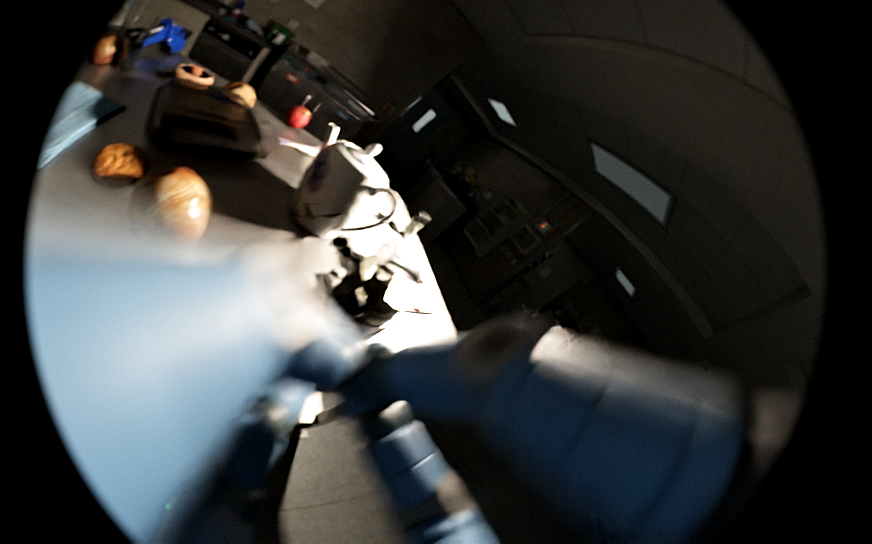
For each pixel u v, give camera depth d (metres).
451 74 3.318
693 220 1.060
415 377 0.053
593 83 1.052
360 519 0.597
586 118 1.645
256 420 0.056
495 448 1.605
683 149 0.716
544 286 5.229
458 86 3.654
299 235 0.330
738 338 0.705
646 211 1.718
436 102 4.639
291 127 0.539
